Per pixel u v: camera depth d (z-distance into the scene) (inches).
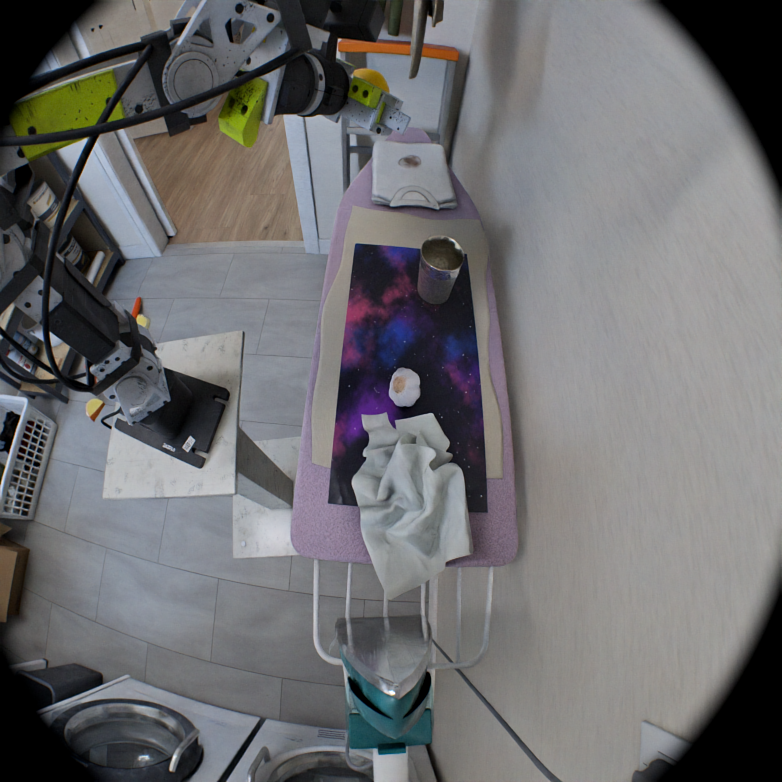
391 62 37.37
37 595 39.96
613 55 10.26
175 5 68.26
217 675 39.47
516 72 21.22
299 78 9.53
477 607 26.51
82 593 41.52
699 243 7.63
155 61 6.35
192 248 70.69
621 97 10.36
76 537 44.99
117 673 37.43
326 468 18.08
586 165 13.73
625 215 11.24
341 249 24.31
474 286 23.33
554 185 17.18
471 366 20.73
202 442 19.18
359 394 19.77
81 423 53.18
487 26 27.10
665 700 6.92
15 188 7.23
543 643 15.24
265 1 7.59
